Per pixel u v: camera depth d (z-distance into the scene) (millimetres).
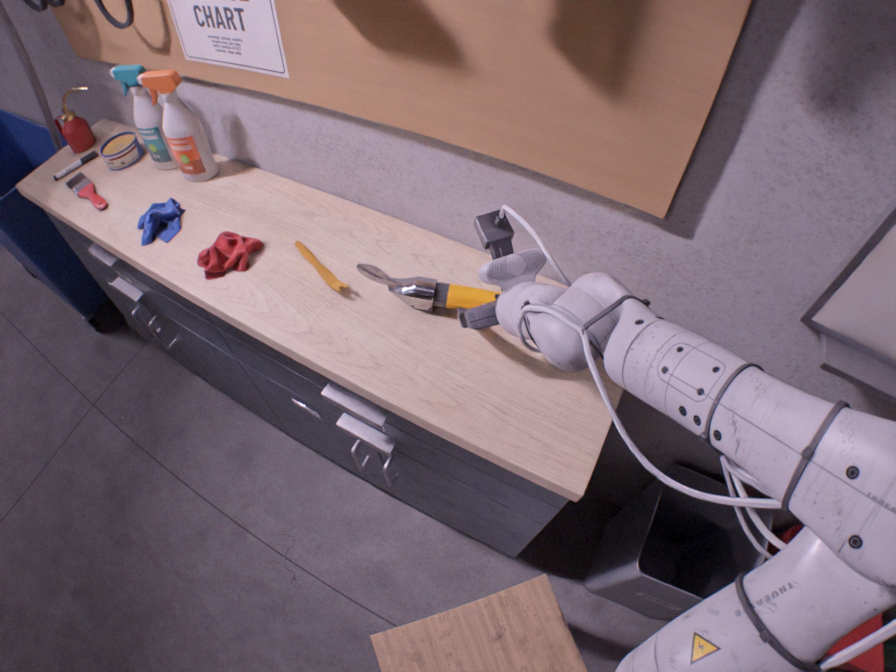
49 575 1253
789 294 624
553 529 1448
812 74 407
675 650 282
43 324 1839
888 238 462
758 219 570
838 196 484
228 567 1342
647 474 1237
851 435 216
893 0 327
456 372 741
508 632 694
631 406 1036
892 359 570
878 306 530
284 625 1255
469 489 958
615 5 450
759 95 456
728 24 405
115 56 925
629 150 580
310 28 655
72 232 1121
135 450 1540
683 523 1272
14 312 1874
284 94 791
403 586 1342
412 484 1169
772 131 478
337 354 755
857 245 503
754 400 277
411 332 781
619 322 405
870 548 191
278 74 758
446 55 598
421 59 619
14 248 1447
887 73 365
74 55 1034
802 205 521
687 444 1039
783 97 442
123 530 1373
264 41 712
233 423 1623
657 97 508
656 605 1106
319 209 945
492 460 691
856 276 522
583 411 707
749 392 283
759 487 297
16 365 1710
